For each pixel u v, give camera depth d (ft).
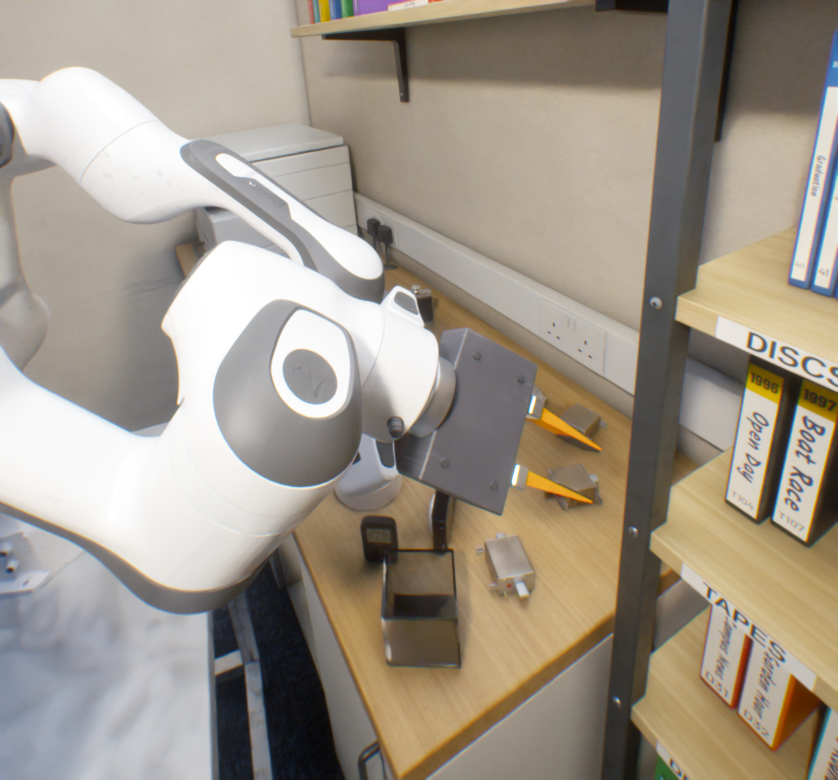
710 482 1.754
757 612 1.370
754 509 1.586
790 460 1.494
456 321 3.970
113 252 5.855
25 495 0.904
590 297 2.988
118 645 2.134
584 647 1.904
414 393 1.148
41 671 2.068
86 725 1.886
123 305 6.053
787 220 1.995
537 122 3.043
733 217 2.172
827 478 1.427
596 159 2.727
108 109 1.743
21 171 1.904
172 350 6.462
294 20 6.114
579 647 1.886
